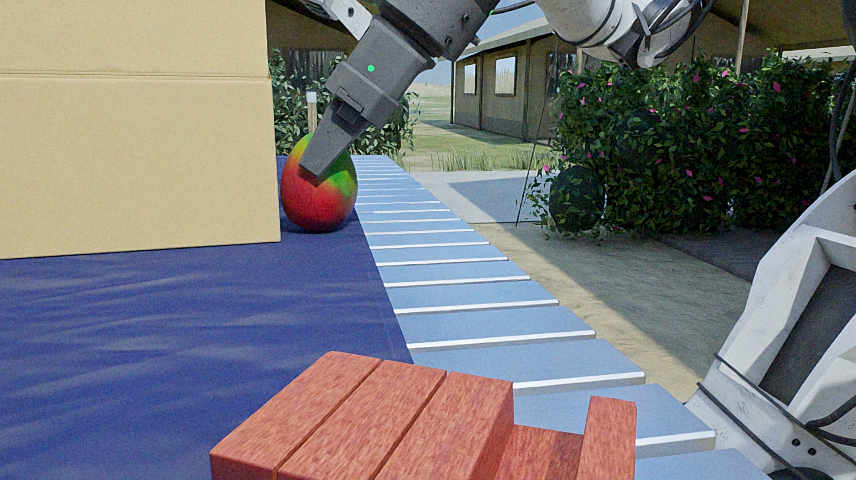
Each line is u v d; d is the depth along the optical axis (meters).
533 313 0.326
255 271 0.395
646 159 3.486
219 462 0.153
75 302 0.335
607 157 3.454
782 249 0.565
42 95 0.398
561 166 3.533
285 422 0.168
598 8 0.566
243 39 0.429
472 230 0.528
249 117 0.441
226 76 0.429
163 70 0.416
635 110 3.593
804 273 0.552
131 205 0.431
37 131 0.402
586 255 3.462
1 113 0.394
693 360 2.108
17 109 0.396
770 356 0.569
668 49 0.634
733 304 2.670
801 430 0.475
